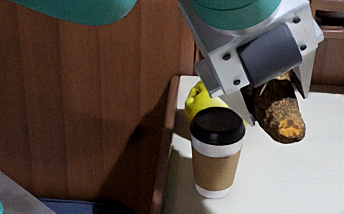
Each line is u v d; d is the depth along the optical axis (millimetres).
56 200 1340
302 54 664
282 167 1018
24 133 1289
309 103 1142
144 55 1185
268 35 615
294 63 626
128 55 1187
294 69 751
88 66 1204
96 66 1203
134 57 1188
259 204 957
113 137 1279
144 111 1244
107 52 1187
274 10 590
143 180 1326
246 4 565
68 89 1232
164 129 1043
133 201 1355
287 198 967
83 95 1236
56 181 1343
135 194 1345
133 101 1235
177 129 1080
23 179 1346
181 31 1156
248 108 756
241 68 642
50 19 1162
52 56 1199
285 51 615
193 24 625
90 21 526
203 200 960
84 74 1213
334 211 950
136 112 1246
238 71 644
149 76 1206
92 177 1331
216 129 902
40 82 1228
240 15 575
